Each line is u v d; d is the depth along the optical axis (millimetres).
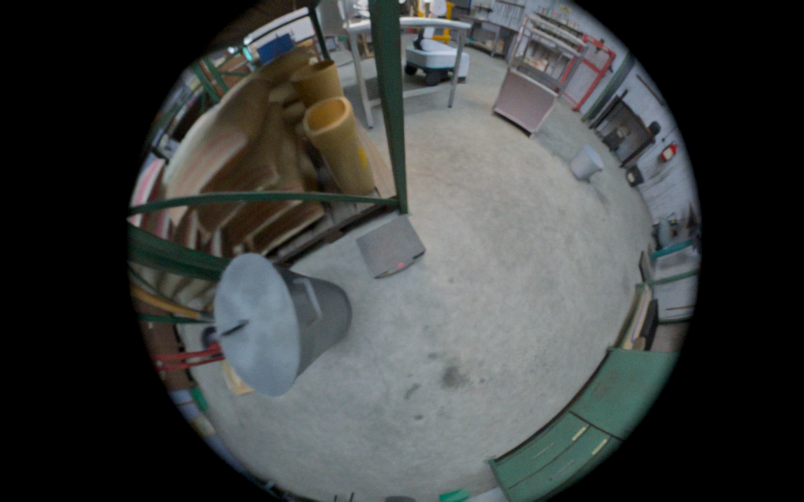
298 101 589
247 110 203
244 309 240
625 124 830
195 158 138
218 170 206
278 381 216
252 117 224
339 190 709
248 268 284
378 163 752
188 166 131
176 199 105
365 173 562
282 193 331
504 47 1736
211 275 322
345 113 343
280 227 556
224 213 302
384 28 116
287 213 542
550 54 1173
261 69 299
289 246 631
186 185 147
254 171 302
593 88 907
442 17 1908
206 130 132
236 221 386
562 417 403
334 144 376
